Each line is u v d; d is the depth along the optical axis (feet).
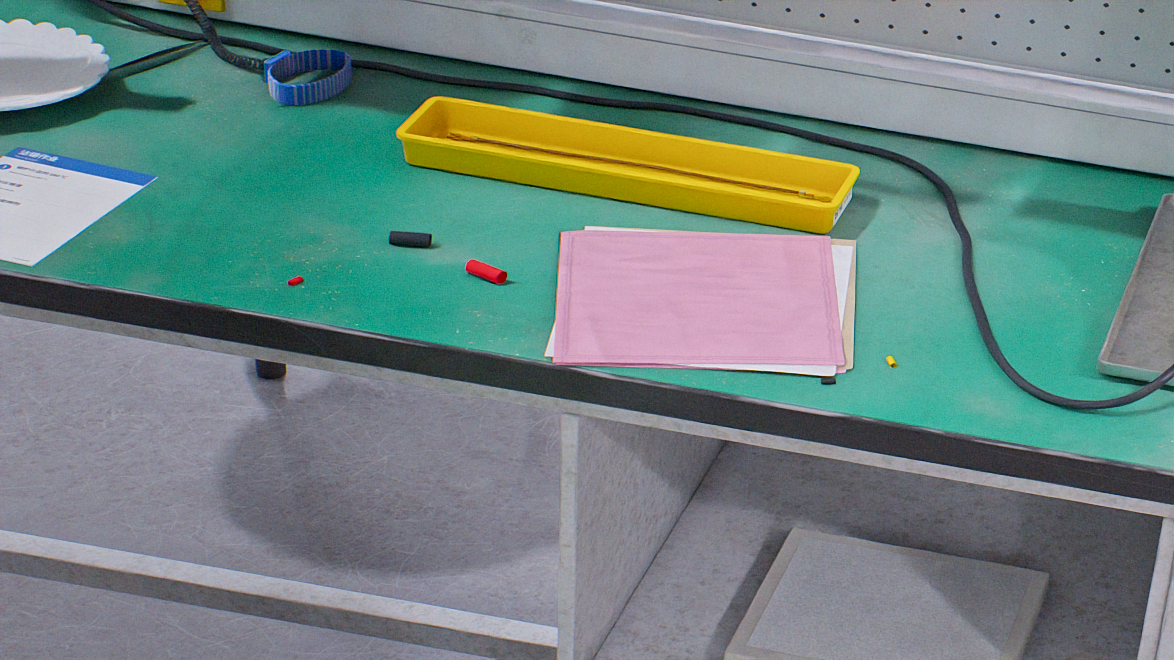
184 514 9.075
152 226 5.951
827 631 6.490
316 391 9.782
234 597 8.038
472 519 9.200
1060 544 7.009
